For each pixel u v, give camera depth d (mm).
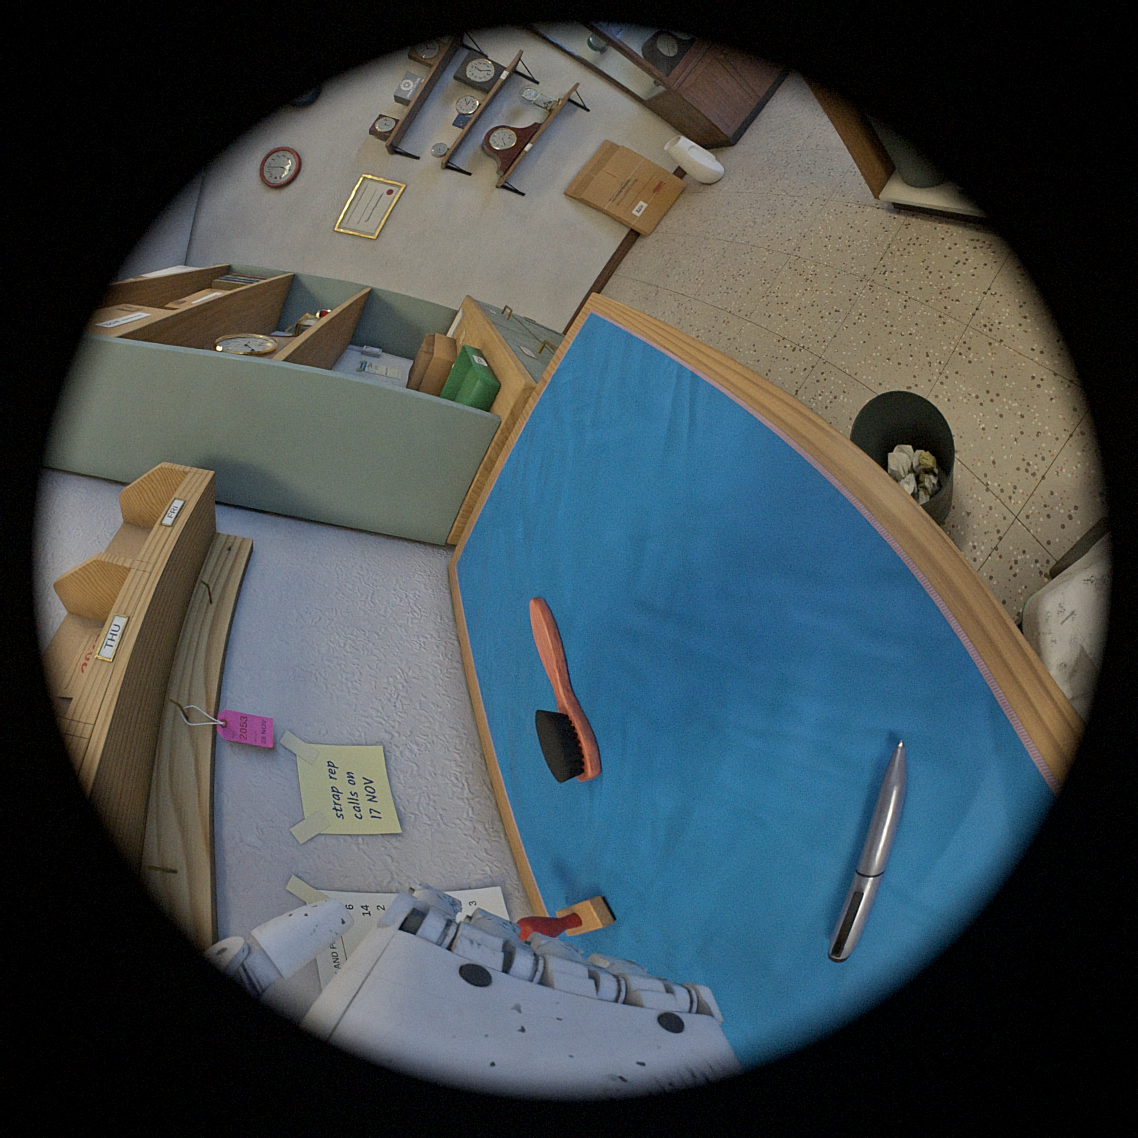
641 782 243
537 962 52
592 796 279
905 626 130
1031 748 63
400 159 1195
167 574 253
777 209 1088
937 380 657
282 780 290
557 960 53
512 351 664
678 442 271
